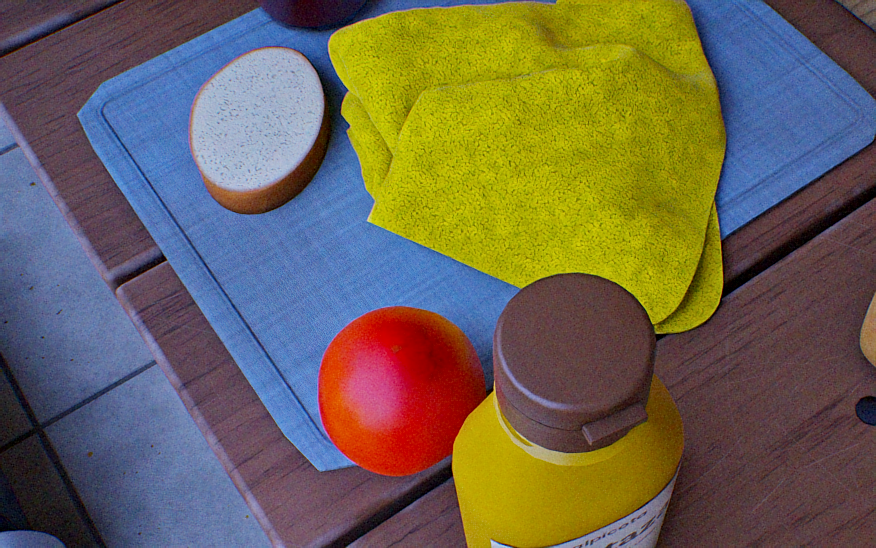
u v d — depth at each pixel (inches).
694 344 15.74
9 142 55.31
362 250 16.47
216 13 19.14
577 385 8.85
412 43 16.54
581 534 10.87
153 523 45.08
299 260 16.39
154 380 48.42
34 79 18.40
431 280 16.19
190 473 46.18
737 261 16.43
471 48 16.69
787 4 19.12
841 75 18.16
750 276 16.84
